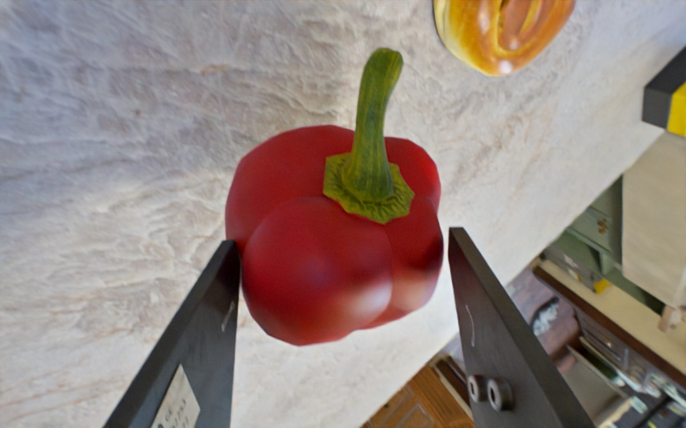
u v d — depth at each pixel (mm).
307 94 237
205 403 88
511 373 73
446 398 2123
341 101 252
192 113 209
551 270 2962
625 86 424
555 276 2928
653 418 6479
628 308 2592
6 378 244
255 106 225
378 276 95
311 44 220
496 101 330
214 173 236
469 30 231
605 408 5010
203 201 243
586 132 439
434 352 590
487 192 405
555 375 63
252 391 395
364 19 228
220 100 212
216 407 95
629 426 6770
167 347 75
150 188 221
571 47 339
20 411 264
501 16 225
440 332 557
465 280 100
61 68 170
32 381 255
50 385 264
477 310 91
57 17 160
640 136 520
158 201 228
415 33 251
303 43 218
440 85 287
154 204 227
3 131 172
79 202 206
